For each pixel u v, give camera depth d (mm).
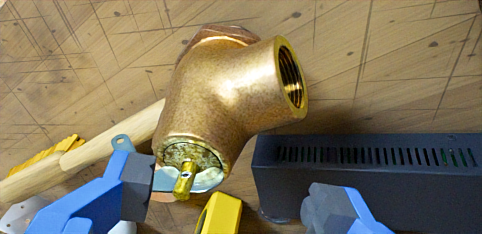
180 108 153
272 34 209
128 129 272
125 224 431
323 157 240
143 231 481
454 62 195
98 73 275
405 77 208
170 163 159
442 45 190
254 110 153
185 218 419
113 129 283
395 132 240
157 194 349
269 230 385
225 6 204
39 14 248
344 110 237
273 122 157
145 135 270
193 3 209
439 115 221
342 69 215
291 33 206
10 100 334
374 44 198
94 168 388
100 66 268
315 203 117
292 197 266
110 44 249
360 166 226
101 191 94
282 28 205
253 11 202
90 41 253
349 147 240
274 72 143
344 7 188
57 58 275
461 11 176
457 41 187
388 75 210
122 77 270
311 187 121
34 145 385
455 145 220
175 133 145
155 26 228
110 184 98
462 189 213
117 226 429
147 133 268
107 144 286
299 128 260
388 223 257
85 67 274
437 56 195
